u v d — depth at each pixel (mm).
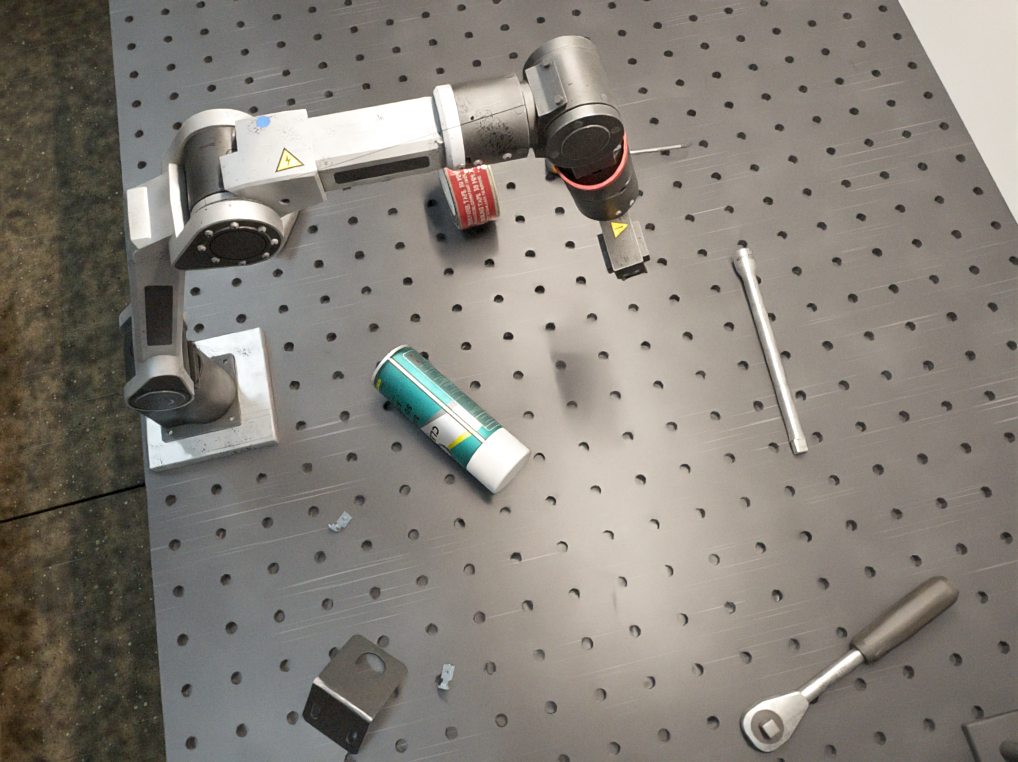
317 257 945
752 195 958
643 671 775
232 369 876
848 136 984
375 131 515
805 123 992
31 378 1742
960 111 986
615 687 771
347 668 757
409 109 522
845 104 1000
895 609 765
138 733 1486
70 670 1528
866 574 813
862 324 896
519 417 869
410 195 972
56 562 1601
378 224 959
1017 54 876
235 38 1065
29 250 1854
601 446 855
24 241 1863
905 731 751
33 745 1483
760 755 747
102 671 1526
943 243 929
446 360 895
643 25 1053
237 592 812
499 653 785
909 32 1037
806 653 777
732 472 841
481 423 807
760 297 891
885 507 824
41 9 2110
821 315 901
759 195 958
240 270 942
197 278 940
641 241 650
